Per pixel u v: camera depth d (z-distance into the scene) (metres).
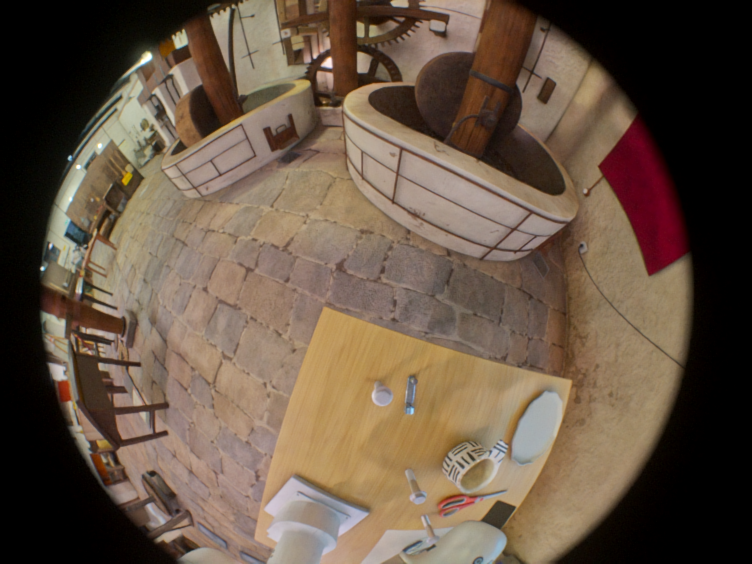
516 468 0.222
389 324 1.049
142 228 1.379
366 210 1.273
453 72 0.671
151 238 1.291
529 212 0.656
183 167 0.956
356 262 1.156
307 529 0.132
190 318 1.029
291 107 1.164
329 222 1.244
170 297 1.073
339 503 0.210
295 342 1.016
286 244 1.197
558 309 1.075
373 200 1.270
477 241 1.023
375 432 0.275
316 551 0.088
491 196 0.683
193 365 0.931
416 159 0.736
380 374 0.306
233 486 0.657
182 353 0.948
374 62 1.200
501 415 0.274
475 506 0.197
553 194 0.783
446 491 0.225
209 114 1.001
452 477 0.195
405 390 0.297
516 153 1.251
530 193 0.627
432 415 0.283
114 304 1.014
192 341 0.982
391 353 0.316
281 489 0.215
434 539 0.120
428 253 1.180
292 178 1.396
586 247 0.861
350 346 0.319
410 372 0.307
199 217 1.313
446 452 0.257
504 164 1.401
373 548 0.159
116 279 1.133
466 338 1.025
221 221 1.277
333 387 0.298
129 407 0.378
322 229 1.226
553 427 0.239
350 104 0.853
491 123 0.769
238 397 0.897
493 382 0.296
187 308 1.051
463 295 1.100
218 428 0.812
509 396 0.285
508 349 1.001
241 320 1.040
